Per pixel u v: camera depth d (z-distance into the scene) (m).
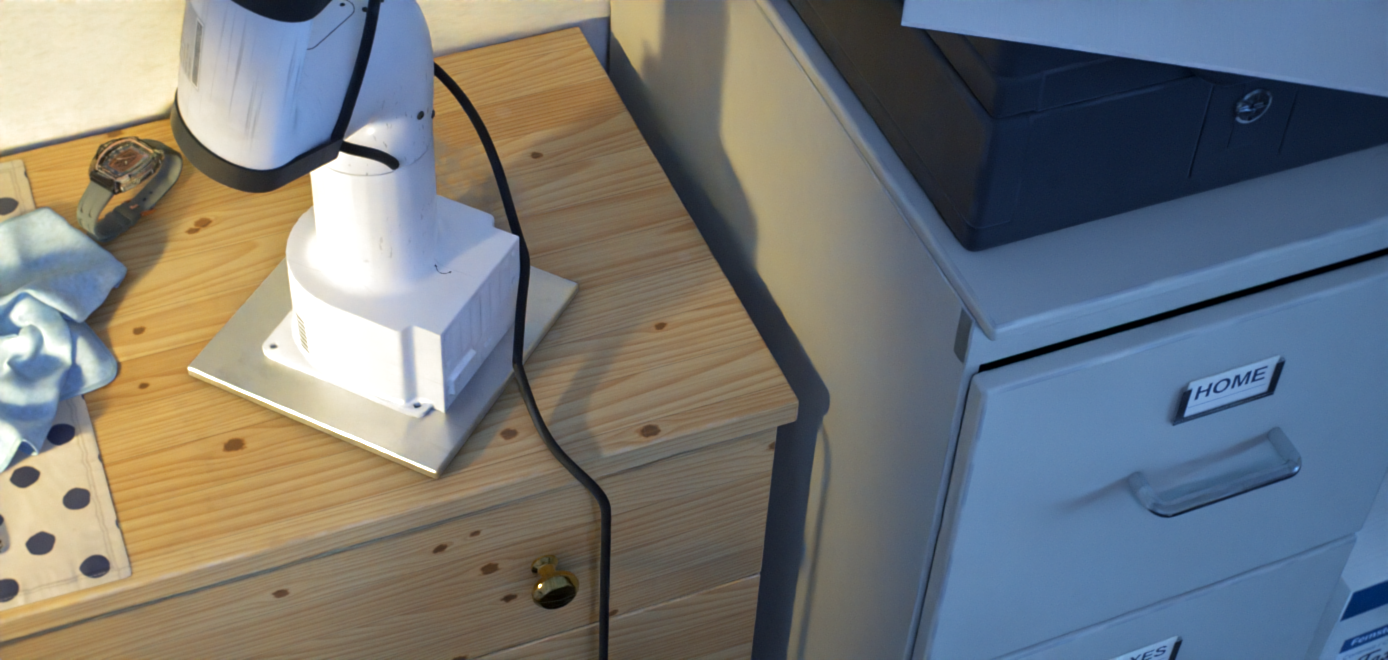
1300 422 1.388
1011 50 1.104
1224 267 1.224
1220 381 1.307
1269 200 1.264
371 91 1.233
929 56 1.187
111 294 1.467
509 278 1.415
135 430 1.382
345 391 1.404
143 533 1.323
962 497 1.287
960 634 1.404
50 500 1.336
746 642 1.639
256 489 1.353
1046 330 1.231
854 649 1.531
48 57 1.533
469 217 1.417
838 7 1.290
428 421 1.389
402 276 1.365
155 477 1.355
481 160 1.582
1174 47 1.091
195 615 1.354
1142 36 1.096
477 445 1.388
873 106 1.279
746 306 1.565
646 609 1.553
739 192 1.516
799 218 1.416
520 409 1.412
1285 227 1.248
